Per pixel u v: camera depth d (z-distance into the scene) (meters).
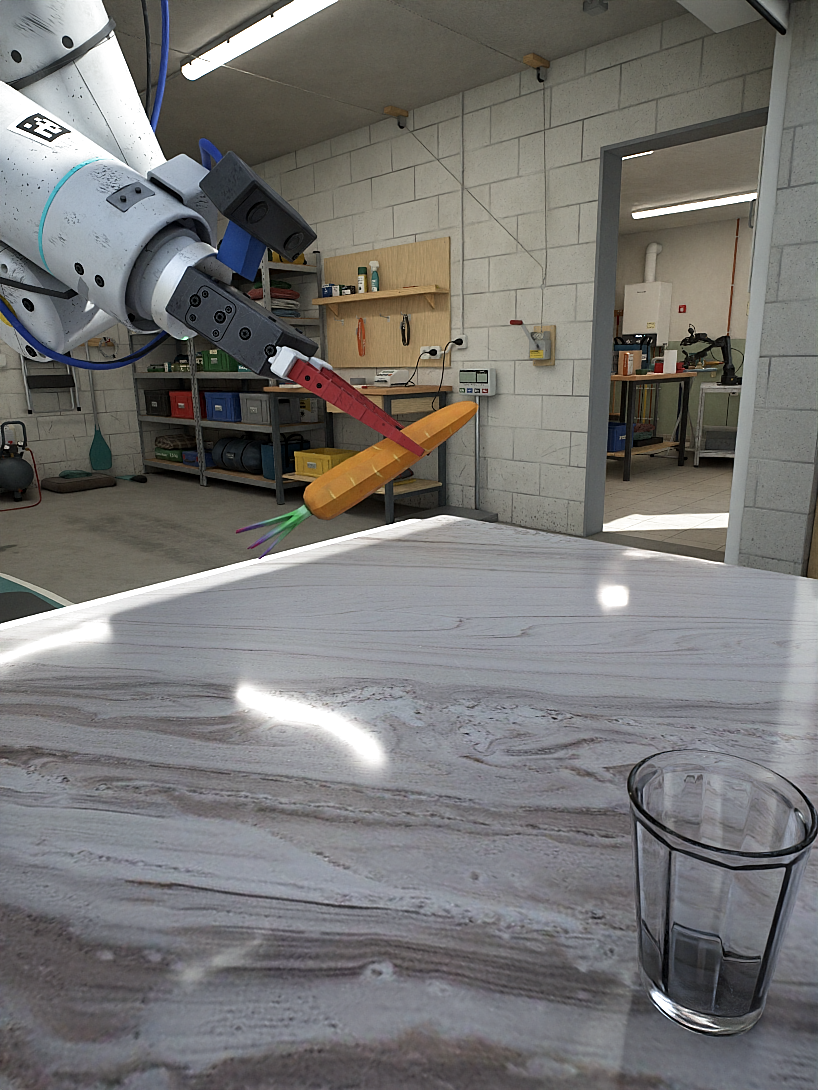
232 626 0.776
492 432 4.390
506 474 4.378
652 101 3.354
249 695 0.614
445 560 1.016
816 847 0.412
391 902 0.376
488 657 0.683
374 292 4.662
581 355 3.866
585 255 3.738
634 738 0.533
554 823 0.438
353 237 4.902
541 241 3.902
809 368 2.628
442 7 3.086
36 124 0.484
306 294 5.364
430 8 3.092
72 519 4.781
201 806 0.461
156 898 0.382
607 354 3.903
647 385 8.671
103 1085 0.283
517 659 0.677
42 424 6.012
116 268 0.472
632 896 0.377
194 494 5.618
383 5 3.059
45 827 0.443
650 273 8.179
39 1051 0.298
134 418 6.583
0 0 0.508
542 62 3.623
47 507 5.206
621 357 5.995
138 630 0.769
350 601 0.850
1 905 0.379
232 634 0.753
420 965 0.337
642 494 5.282
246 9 3.071
